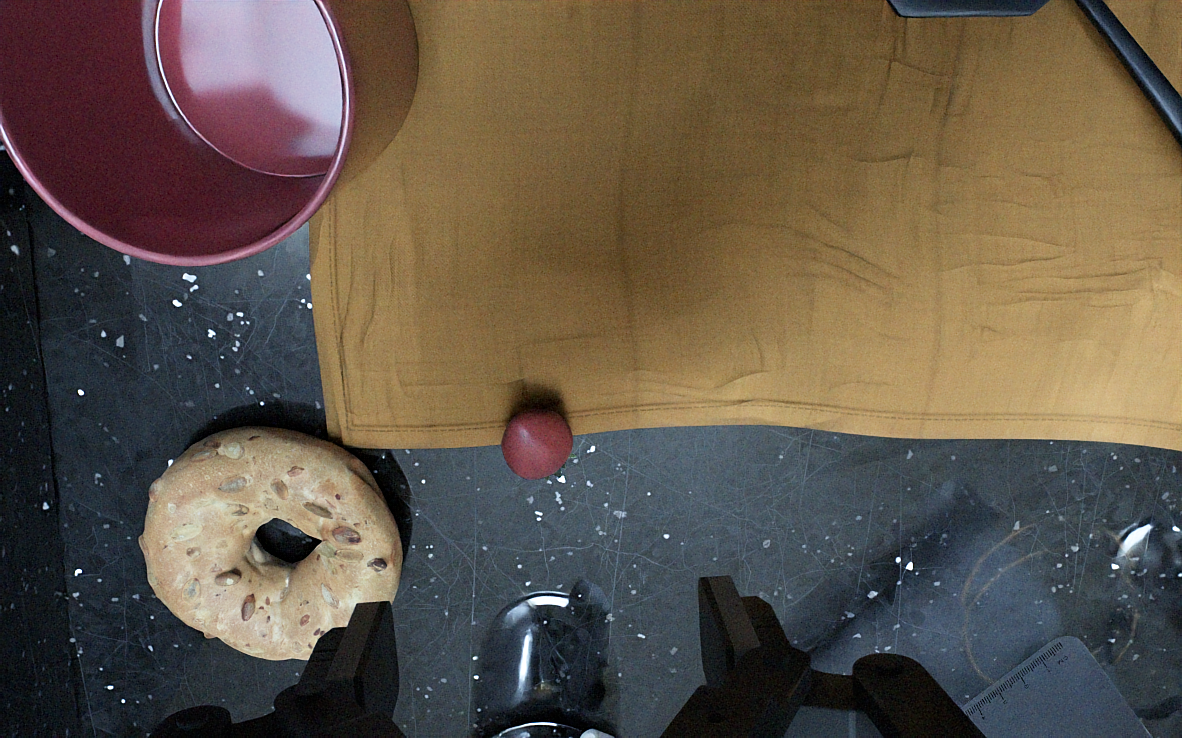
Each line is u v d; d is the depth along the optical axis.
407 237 0.350
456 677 0.413
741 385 0.370
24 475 0.356
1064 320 0.364
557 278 0.355
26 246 0.345
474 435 0.375
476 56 0.329
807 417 0.375
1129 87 0.336
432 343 0.363
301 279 0.355
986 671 0.416
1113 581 0.402
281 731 0.184
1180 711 0.425
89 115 0.279
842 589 0.402
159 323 0.359
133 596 0.397
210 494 0.354
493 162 0.341
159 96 0.323
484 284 0.356
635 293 0.358
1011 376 0.371
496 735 0.415
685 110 0.336
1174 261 0.357
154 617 0.401
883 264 0.356
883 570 0.399
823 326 0.363
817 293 0.359
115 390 0.368
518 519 0.389
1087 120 0.340
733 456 0.381
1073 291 0.360
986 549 0.397
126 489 0.381
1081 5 0.315
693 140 0.340
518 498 0.386
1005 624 0.409
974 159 0.344
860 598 0.403
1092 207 0.350
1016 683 0.409
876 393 0.372
